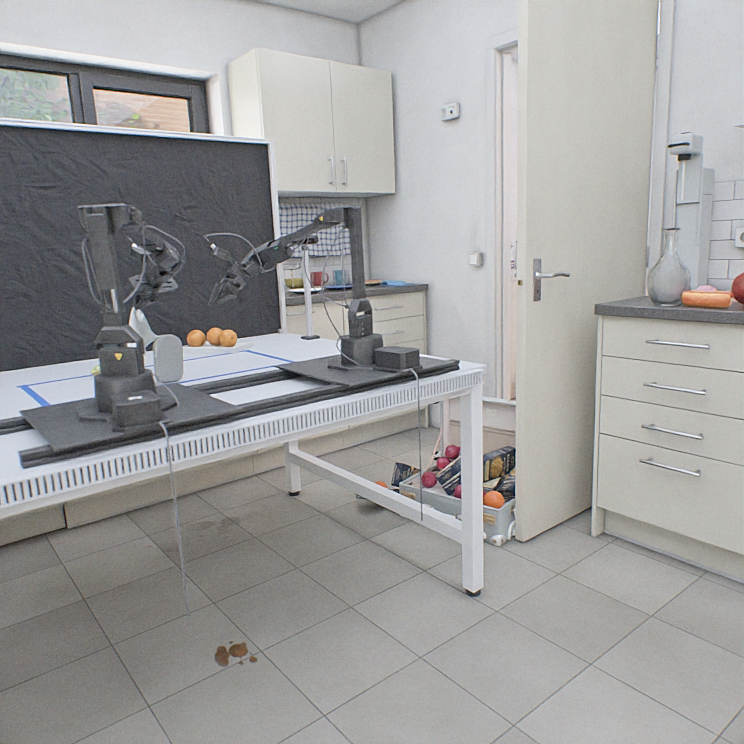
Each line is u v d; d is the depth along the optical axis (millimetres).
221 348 2294
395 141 3738
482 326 3424
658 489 2128
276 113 3185
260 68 3097
